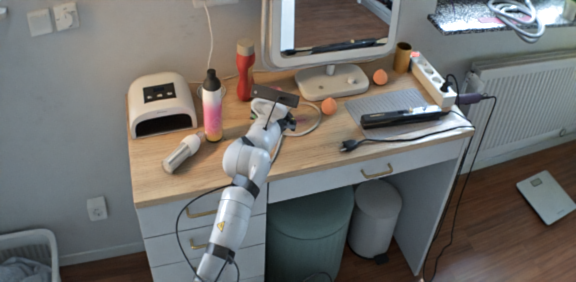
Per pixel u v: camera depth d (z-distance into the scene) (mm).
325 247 1685
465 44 1928
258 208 1392
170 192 1242
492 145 2264
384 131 1466
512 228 2205
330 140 1425
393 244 2122
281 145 1398
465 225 2214
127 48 1457
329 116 1506
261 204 1386
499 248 2114
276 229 1663
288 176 1335
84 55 1415
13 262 1667
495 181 2442
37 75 1391
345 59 1614
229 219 970
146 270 1944
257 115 1251
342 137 1438
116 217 1861
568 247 2115
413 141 1444
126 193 1805
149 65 1521
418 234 1924
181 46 1521
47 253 1756
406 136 1459
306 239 1639
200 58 1572
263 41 1467
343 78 1617
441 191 1717
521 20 1758
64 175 1654
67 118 1523
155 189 1245
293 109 1520
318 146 1403
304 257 1695
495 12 1807
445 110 1569
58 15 1291
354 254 2075
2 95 1379
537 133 2354
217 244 961
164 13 1432
